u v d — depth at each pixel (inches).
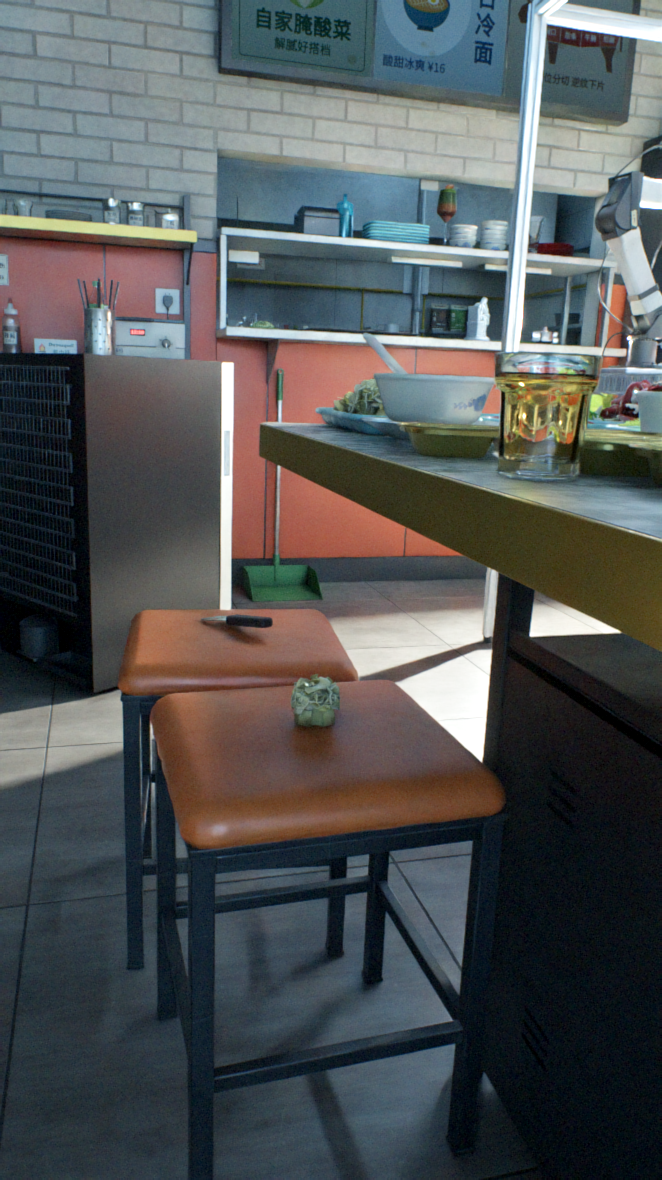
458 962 48.66
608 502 15.86
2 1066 40.09
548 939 32.42
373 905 45.50
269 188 245.37
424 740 35.17
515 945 35.05
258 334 119.36
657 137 132.86
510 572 16.45
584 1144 30.32
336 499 137.84
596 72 129.58
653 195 78.94
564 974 31.35
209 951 30.44
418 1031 34.73
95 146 116.98
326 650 46.89
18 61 112.32
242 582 136.88
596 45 128.62
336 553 140.03
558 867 31.57
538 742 32.77
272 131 122.35
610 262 136.20
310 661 45.13
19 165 115.18
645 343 82.15
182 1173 35.06
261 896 43.50
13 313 115.07
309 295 294.26
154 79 116.91
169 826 40.95
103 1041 41.84
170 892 41.79
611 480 19.99
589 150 135.12
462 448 24.64
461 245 134.82
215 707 37.77
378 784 31.54
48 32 112.46
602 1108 29.15
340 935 48.64
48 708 83.08
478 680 96.03
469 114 129.01
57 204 117.55
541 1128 33.32
